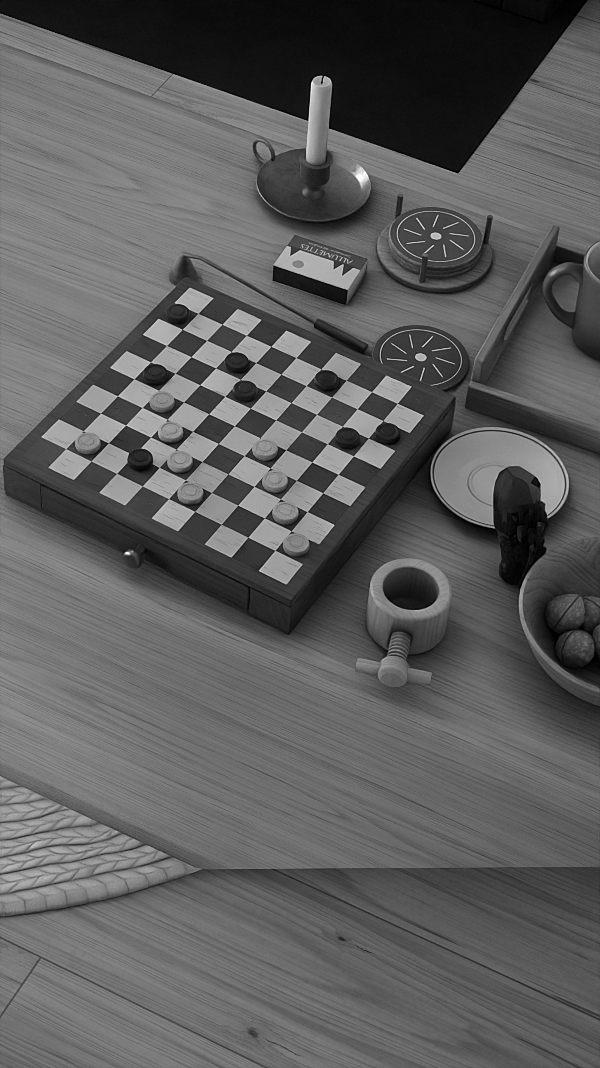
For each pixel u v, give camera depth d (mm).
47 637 1852
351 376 1899
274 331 1934
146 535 1764
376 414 1868
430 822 1766
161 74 2887
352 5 3024
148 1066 1867
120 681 1845
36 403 1917
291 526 1769
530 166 2791
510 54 2962
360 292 2049
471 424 1932
